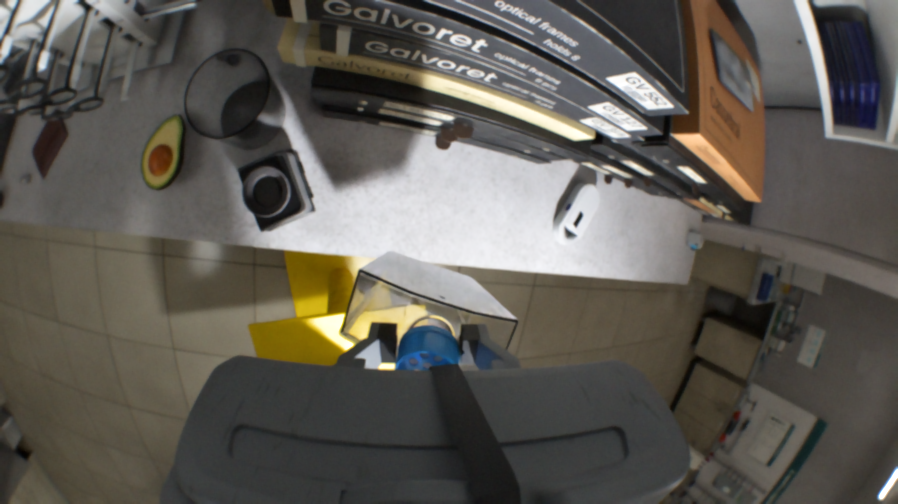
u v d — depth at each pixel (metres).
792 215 0.469
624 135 0.292
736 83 0.243
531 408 0.104
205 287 1.033
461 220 0.472
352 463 0.081
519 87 0.240
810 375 1.507
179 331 1.012
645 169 0.411
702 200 0.566
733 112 0.260
